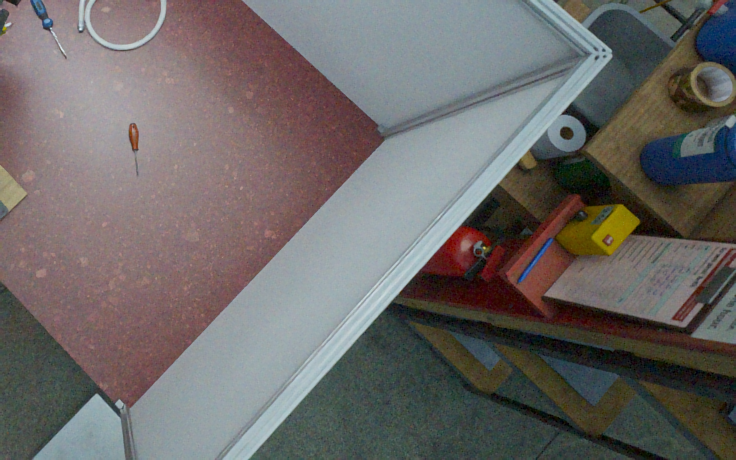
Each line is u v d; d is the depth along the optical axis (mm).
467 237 1624
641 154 1268
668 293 1115
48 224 1560
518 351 1670
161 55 1639
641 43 1599
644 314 1118
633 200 1305
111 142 1597
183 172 1582
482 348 2108
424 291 1884
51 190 1576
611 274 1245
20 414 2195
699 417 1208
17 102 1618
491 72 1127
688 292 1088
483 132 1061
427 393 2200
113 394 1487
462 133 1145
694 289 1084
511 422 2181
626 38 1619
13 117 1611
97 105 1615
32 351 2233
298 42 1599
